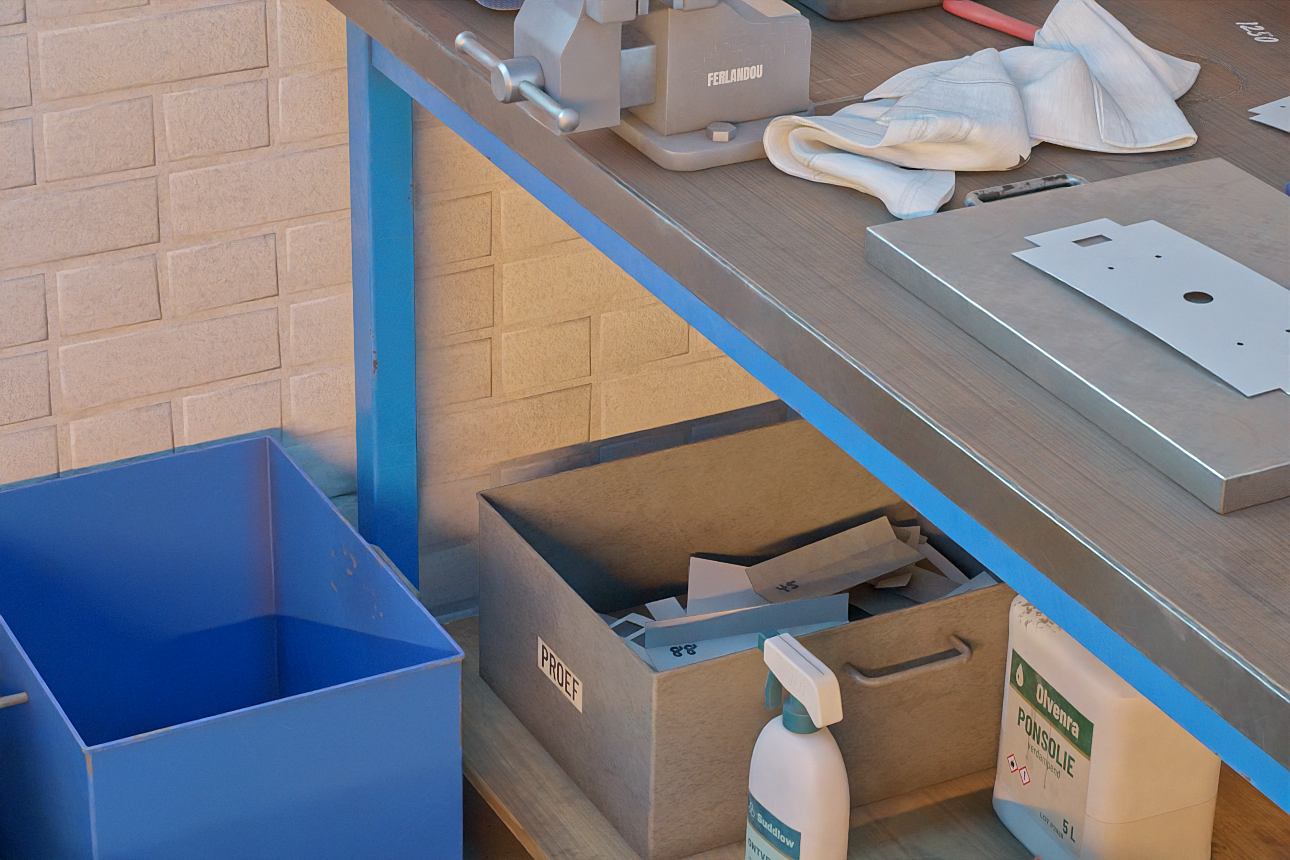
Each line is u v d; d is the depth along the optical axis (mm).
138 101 2743
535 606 2820
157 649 2941
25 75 2680
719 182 2230
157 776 2467
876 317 2033
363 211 2779
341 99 2838
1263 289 2013
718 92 2269
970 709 2812
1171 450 1833
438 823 2625
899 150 2250
